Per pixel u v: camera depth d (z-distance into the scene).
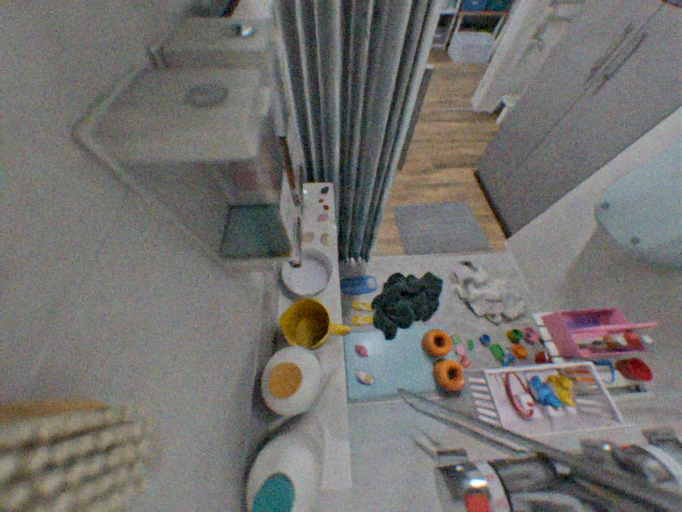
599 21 1.081
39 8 0.105
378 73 0.576
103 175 0.132
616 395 0.836
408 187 2.035
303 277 0.562
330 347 0.486
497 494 0.212
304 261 0.585
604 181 1.096
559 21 2.009
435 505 0.315
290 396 0.246
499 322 1.440
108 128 0.121
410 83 0.556
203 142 0.125
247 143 0.128
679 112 0.850
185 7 0.221
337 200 0.940
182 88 0.143
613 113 1.047
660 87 0.895
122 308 0.140
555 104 1.311
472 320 1.444
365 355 1.294
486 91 2.499
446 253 1.689
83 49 0.124
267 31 0.194
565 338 0.885
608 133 1.070
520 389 0.715
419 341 1.373
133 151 0.127
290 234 0.245
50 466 0.081
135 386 0.146
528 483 0.217
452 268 1.599
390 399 1.223
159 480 0.162
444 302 1.501
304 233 0.635
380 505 0.325
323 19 0.477
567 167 1.263
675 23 0.847
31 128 0.101
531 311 1.480
